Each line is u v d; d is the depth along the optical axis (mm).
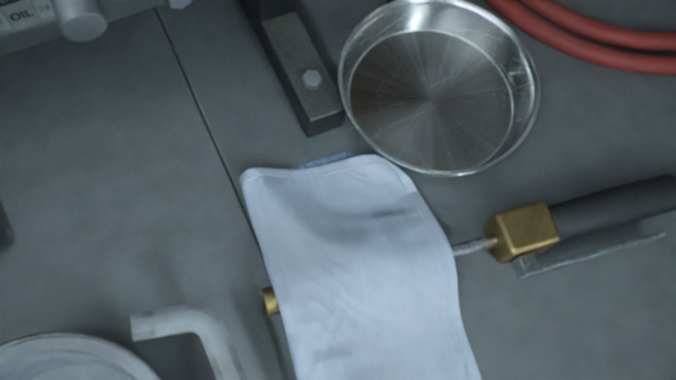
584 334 467
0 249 456
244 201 482
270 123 505
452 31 530
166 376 435
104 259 459
